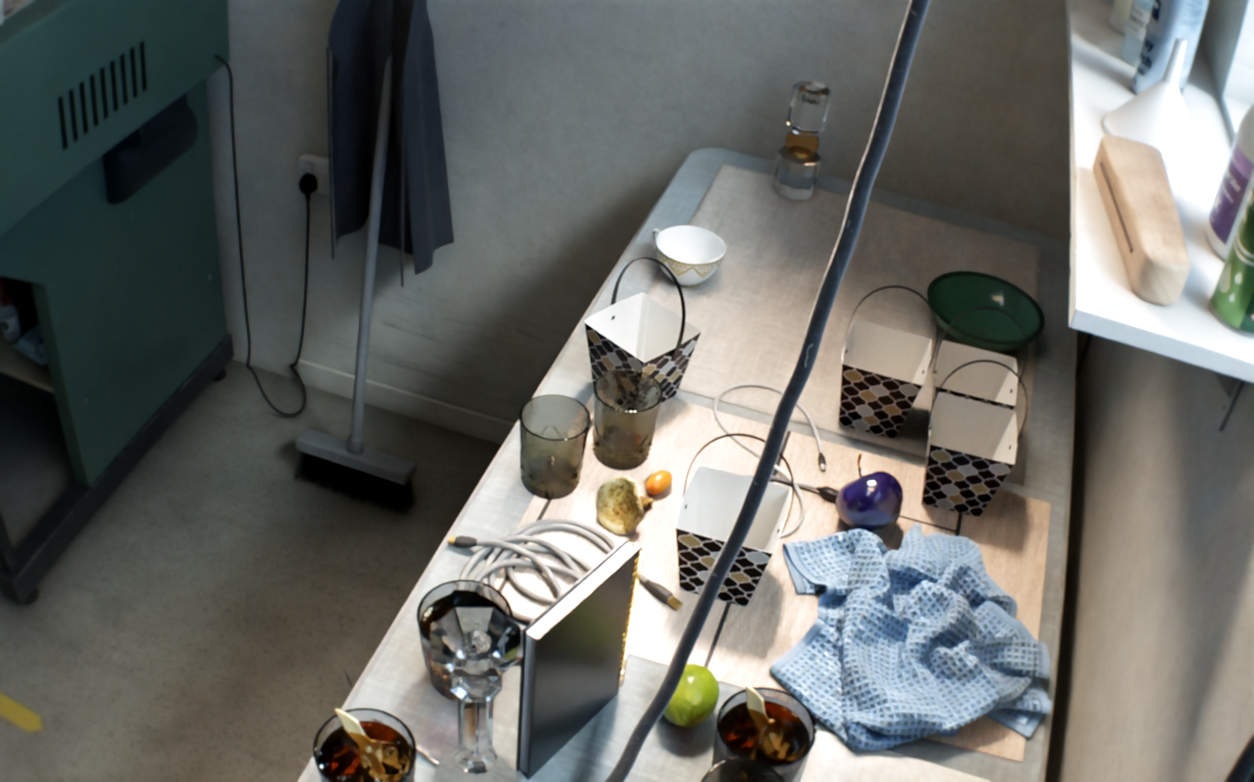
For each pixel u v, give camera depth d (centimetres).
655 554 137.3
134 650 223.1
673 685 110.1
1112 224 104.0
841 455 153.7
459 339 269.6
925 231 199.8
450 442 281.7
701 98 219.4
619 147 230.3
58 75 180.9
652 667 124.8
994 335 177.2
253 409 282.7
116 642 223.8
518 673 122.3
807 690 122.7
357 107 233.7
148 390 257.3
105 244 226.5
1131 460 143.3
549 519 138.7
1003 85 200.2
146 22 201.2
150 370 256.1
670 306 174.9
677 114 222.7
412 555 253.2
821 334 104.1
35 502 249.3
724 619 130.8
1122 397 158.5
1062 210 209.9
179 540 247.6
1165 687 101.6
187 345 269.4
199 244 262.8
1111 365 172.1
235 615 234.2
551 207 242.6
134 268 239.4
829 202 203.5
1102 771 112.7
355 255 264.8
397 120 227.6
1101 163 109.4
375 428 282.5
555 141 233.6
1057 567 141.7
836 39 205.1
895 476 151.6
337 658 229.6
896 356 159.8
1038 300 187.4
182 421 276.5
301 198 260.2
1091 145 118.4
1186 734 90.9
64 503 237.4
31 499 249.8
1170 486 121.4
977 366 158.0
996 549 143.1
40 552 226.5
